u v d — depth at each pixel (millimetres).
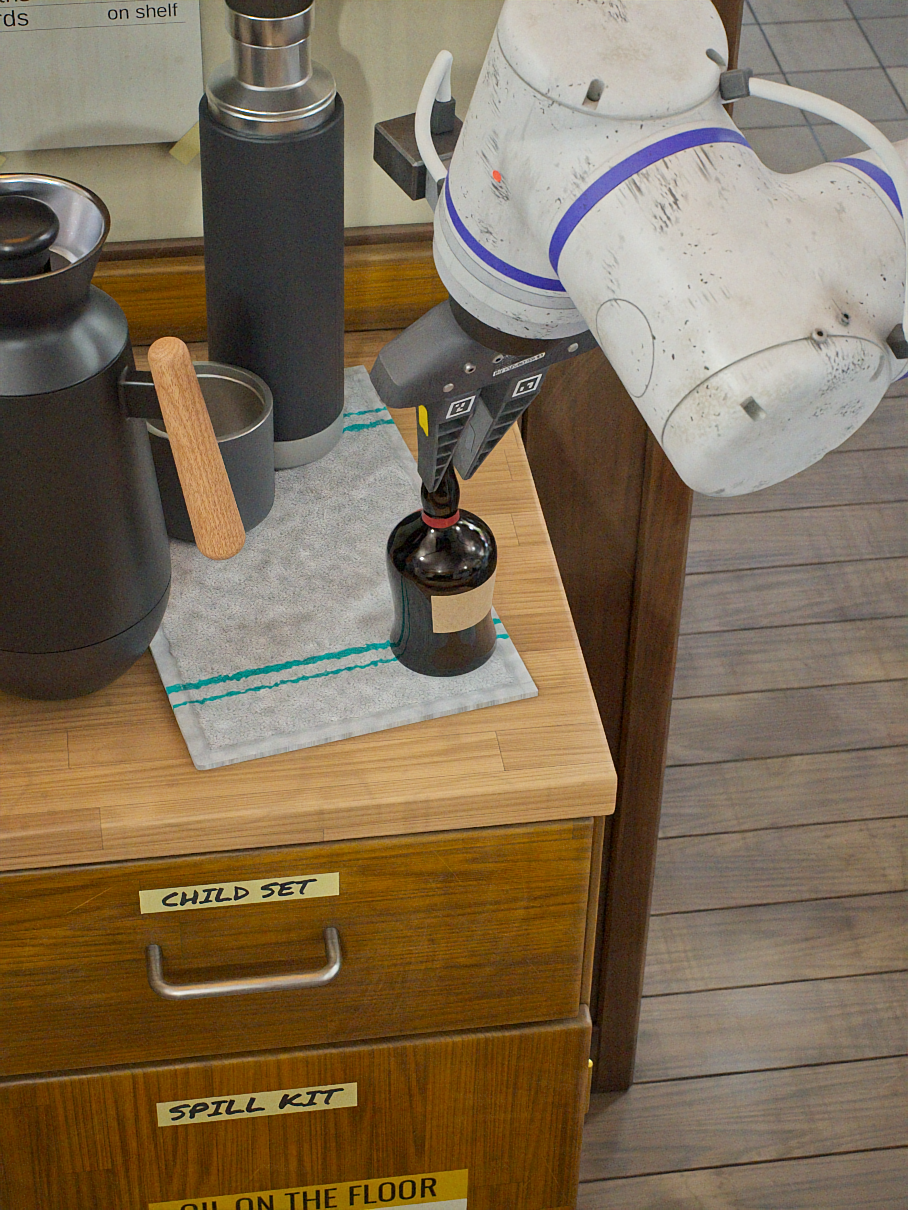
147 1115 1542
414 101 1647
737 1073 2352
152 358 1302
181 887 1419
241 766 1412
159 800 1391
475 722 1443
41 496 1324
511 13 1090
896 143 1129
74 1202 1585
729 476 1082
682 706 2715
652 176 1073
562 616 1513
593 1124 2295
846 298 1068
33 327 1285
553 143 1095
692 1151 2274
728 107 1674
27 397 1289
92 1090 1519
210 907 1433
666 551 1913
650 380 1070
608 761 1421
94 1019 1479
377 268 1700
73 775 1404
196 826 1387
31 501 1325
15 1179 1562
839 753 2665
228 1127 1560
